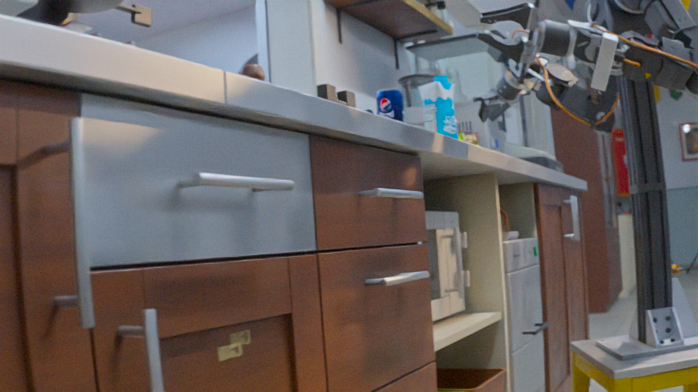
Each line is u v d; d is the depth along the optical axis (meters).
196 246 0.719
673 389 2.587
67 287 0.560
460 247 1.736
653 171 1.253
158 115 0.683
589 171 5.456
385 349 1.091
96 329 0.585
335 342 0.955
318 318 0.921
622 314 5.146
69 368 0.550
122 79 0.600
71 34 0.546
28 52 0.504
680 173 8.740
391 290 1.129
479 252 1.816
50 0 0.871
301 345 0.878
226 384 0.750
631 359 1.171
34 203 0.537
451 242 1.732
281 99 0.834
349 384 0.978
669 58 0.988
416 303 1.215
